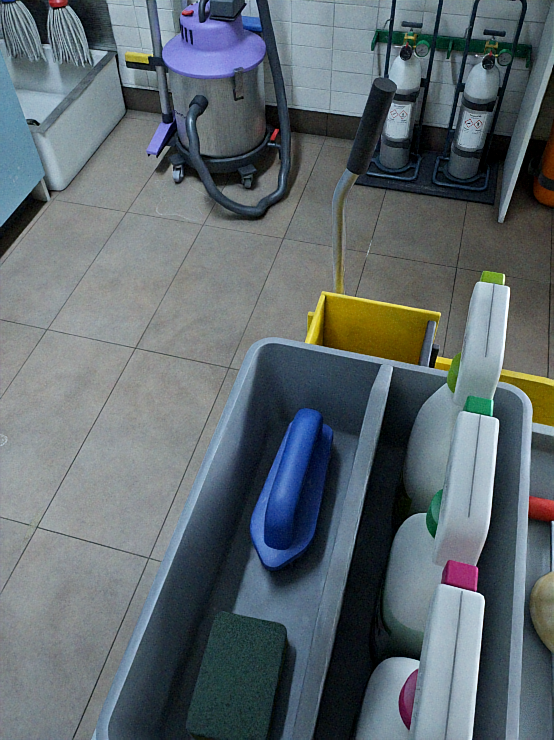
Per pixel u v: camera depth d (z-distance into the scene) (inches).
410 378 23.94
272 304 79.41
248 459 25.36
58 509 62.59
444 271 82.46
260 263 84.15
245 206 88.29
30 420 69.27
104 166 98.68
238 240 87.13
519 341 74.80
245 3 81.29
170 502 62.81
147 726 19.12
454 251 84.81
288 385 26.14
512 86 88.80
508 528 20.44
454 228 87.74
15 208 85.20
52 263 85.01
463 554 13.76
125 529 61.13
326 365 24.70
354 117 98.69
